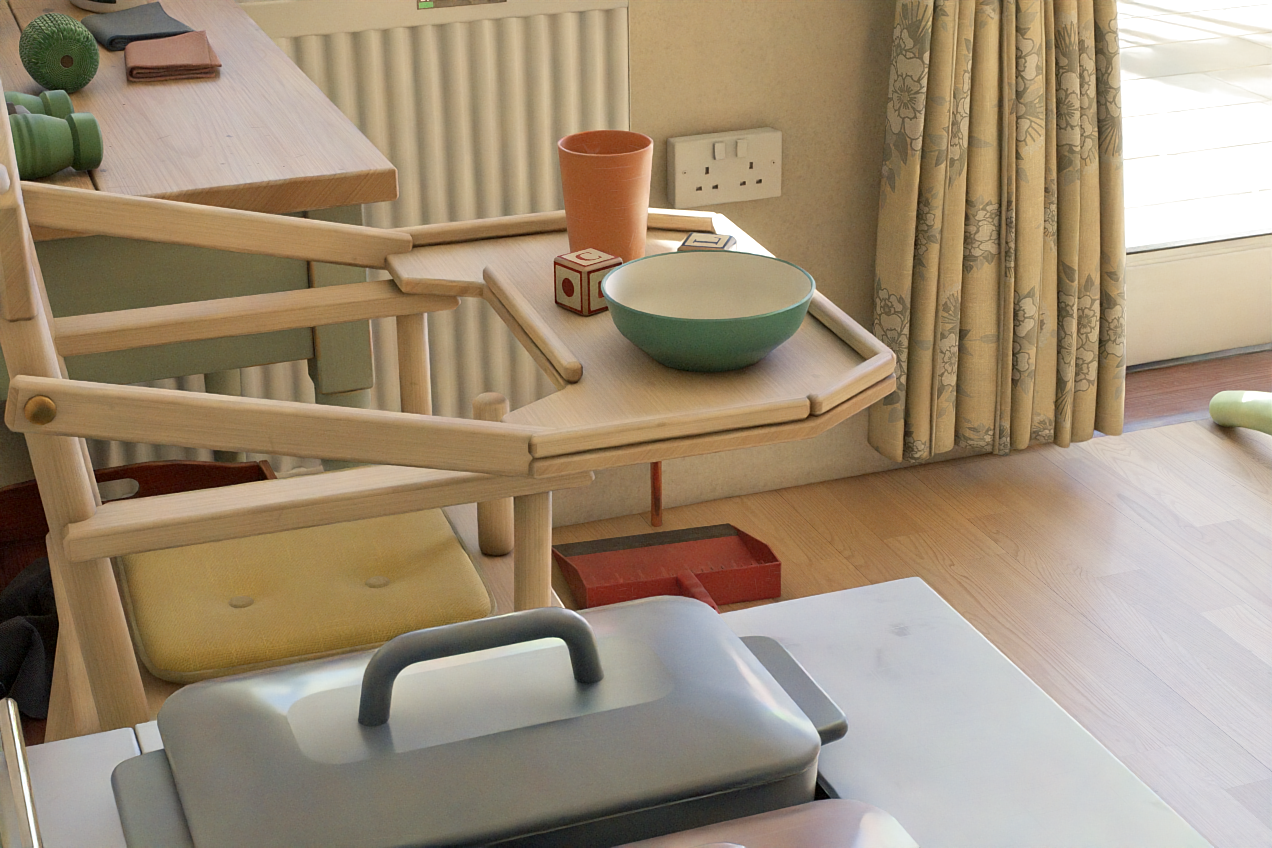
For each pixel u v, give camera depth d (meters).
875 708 0.897
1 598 2.050
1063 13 2.590
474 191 2.451
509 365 2.550
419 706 0.822
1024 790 0.838
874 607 0.982
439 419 1.131
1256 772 2.186
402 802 0.767
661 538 2.699
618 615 0.894
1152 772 2.188
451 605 1.269
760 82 2.635
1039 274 2.722
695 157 2.603
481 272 1.443
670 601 0.915
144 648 1.241
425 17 2.348
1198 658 2.407
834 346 1.304
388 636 1.248
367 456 1.119
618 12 2.428
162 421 1.074
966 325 2.725
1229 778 2.176
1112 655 2.416
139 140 1.629
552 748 0.796
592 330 1.336
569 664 0.851
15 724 0.826
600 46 2.440
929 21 2.535
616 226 1.425
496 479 1.171
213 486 2.297
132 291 1.552
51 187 1.393
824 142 2.698
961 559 2.645
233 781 0.781
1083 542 2.686
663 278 1.335
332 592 1.285
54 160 1.516
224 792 0.777
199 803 0.777
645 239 1.454
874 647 0.946
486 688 0.834
